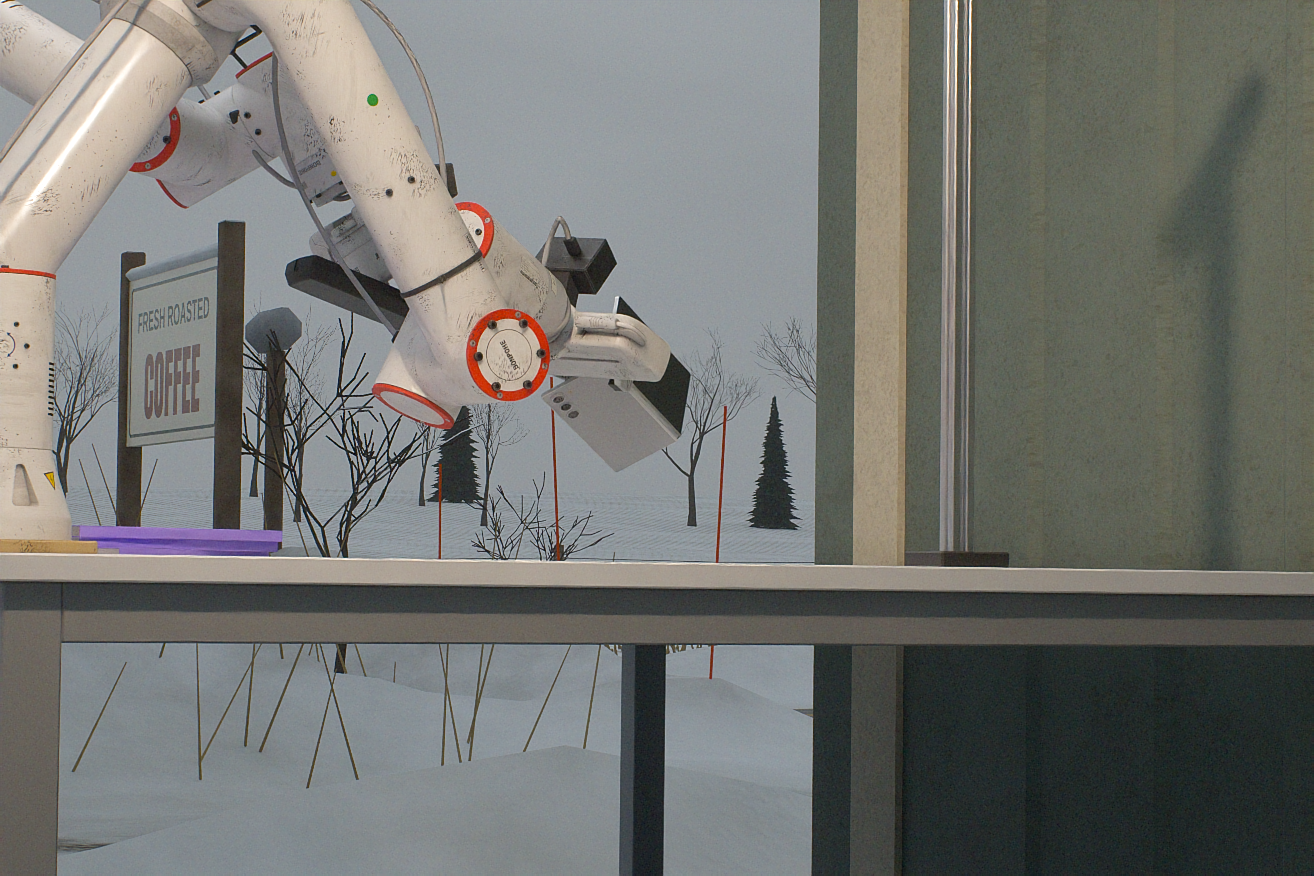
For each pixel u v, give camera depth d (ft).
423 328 9.166
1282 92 9.508
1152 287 10.046
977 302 11.070
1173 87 10.024
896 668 11.452
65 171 8.973
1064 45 10.610
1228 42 9.765
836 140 11.976
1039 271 10.692
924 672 11.326
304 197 9.788
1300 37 9.386
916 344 11.446
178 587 7.291
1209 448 9.793
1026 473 10.690
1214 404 9.776
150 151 9.703
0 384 8.340
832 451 11.933
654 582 7.747
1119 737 10.194
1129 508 10.180
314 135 9.980
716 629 7.847
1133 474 10.165
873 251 11.692
